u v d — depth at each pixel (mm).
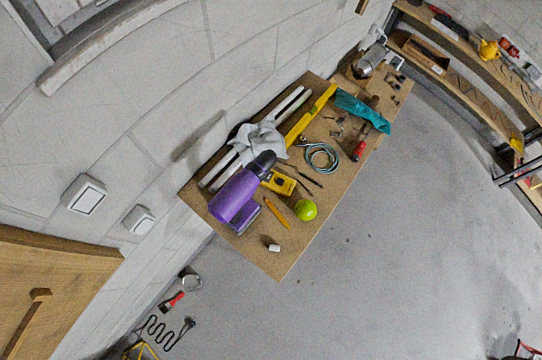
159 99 400
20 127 185
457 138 1989
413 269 1457
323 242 1505
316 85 917
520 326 1226
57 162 270
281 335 1254
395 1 1352
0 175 181
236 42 469
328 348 1230
